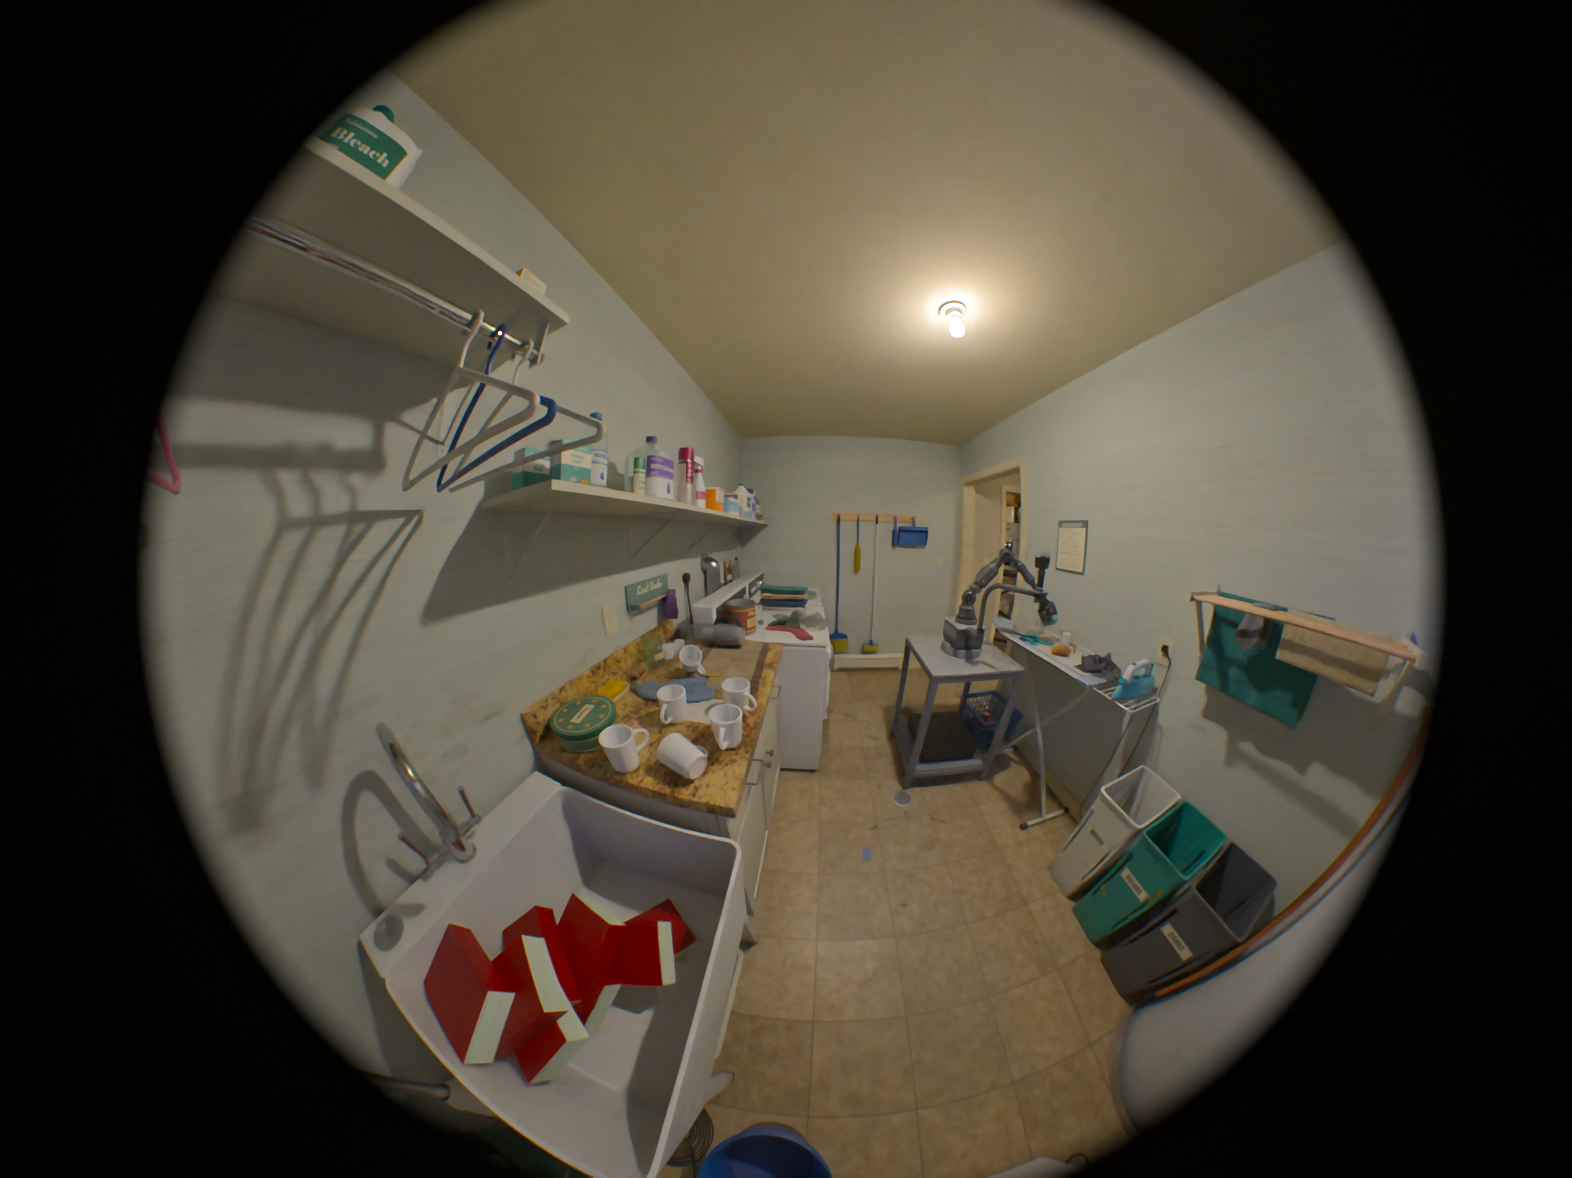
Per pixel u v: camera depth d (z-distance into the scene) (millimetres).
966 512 2417
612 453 830
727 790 468
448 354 179
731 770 528
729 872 405
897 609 2718
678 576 1447
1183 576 437
